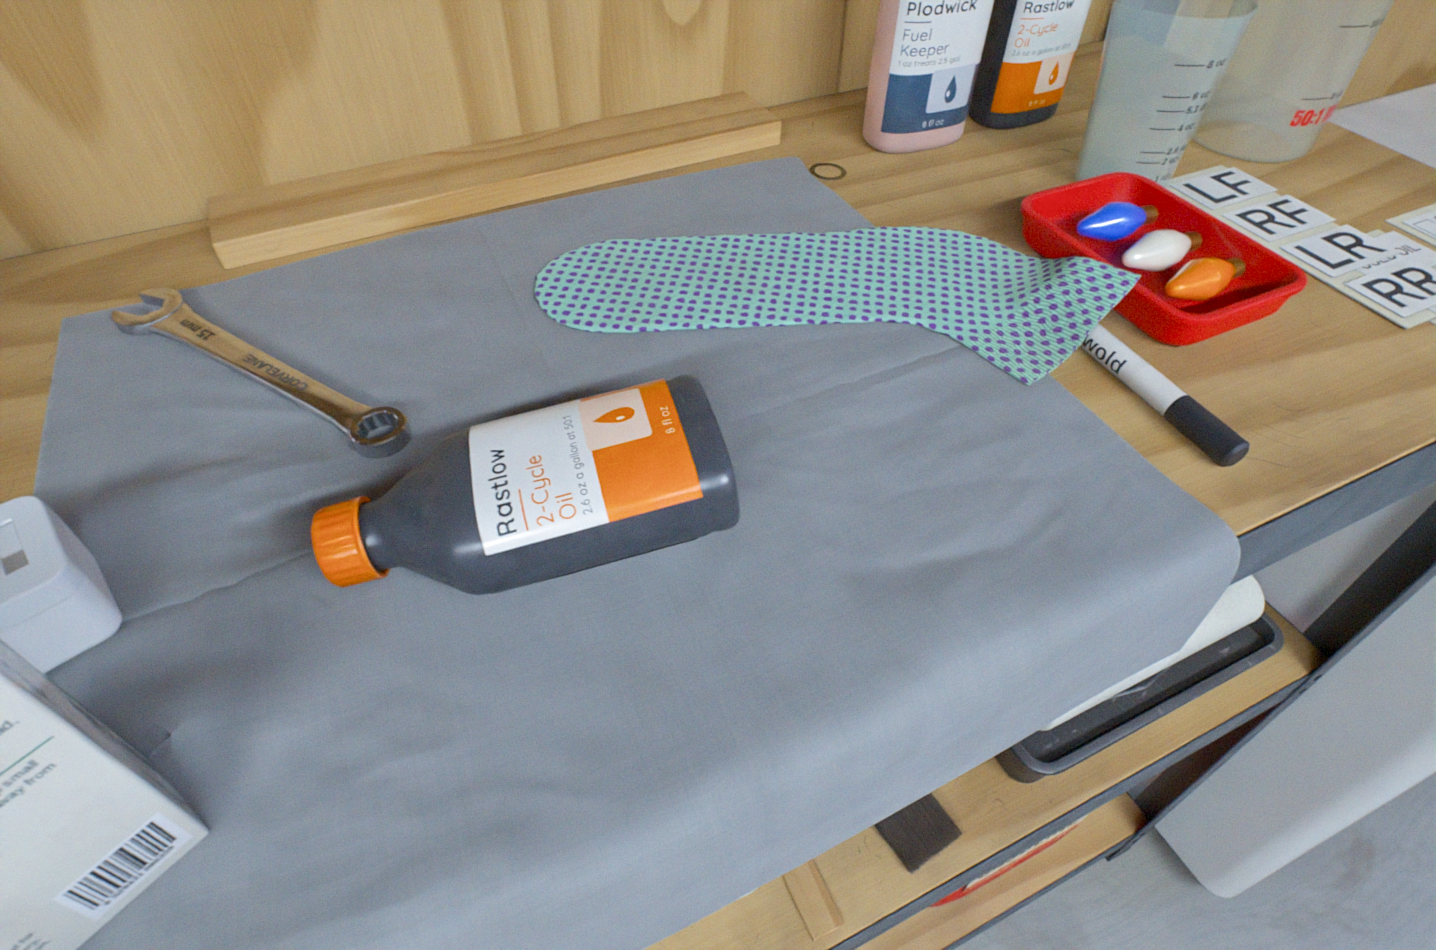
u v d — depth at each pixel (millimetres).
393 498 291
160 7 423
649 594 305
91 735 203
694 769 258
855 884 604
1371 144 573
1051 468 352
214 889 233
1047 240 453
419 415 371
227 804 250
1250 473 352
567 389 384
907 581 310
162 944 223
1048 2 520
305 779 255
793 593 306
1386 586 673
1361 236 483
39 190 453
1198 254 461
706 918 587
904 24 493
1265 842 923
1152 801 1032
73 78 427
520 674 281
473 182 489
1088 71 661
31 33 408
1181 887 1082
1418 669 702
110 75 433
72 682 278
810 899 593
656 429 296
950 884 610
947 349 407
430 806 250
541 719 270
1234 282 444
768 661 285
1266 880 1089
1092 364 402
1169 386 370
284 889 233
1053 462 354
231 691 271
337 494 337
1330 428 372
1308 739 827
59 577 263
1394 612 706
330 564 284
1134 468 352
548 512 278
